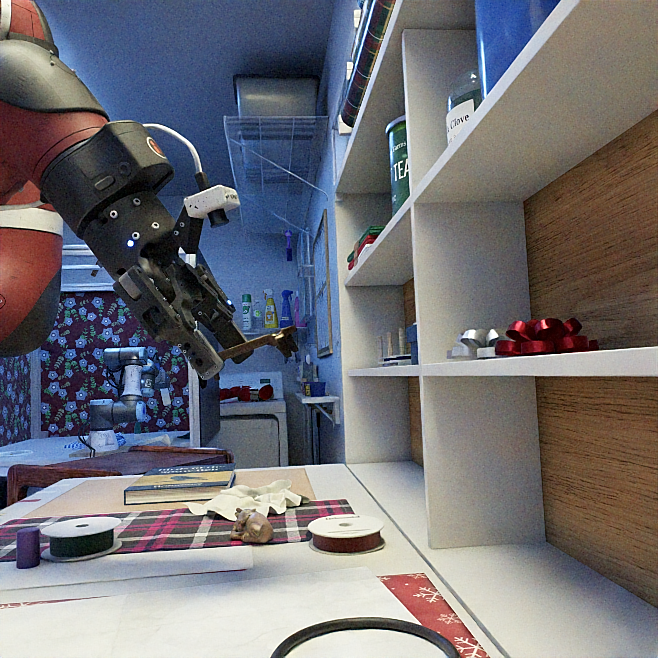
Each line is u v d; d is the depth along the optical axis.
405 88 0.638
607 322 0.485
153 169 0.515
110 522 0.650
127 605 0.479
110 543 0.636
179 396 3.375
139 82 2.747
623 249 0.460
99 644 0.410
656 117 0.416
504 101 0.392
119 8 2.197
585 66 0.350
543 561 0.547
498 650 0.380
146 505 0.862
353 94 1.027
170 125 3.225
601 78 0.366
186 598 0.489
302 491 0.919
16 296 0.807
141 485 0.902
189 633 0.422
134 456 1.542
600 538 0.506
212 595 0.493
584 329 0.520
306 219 4.108
